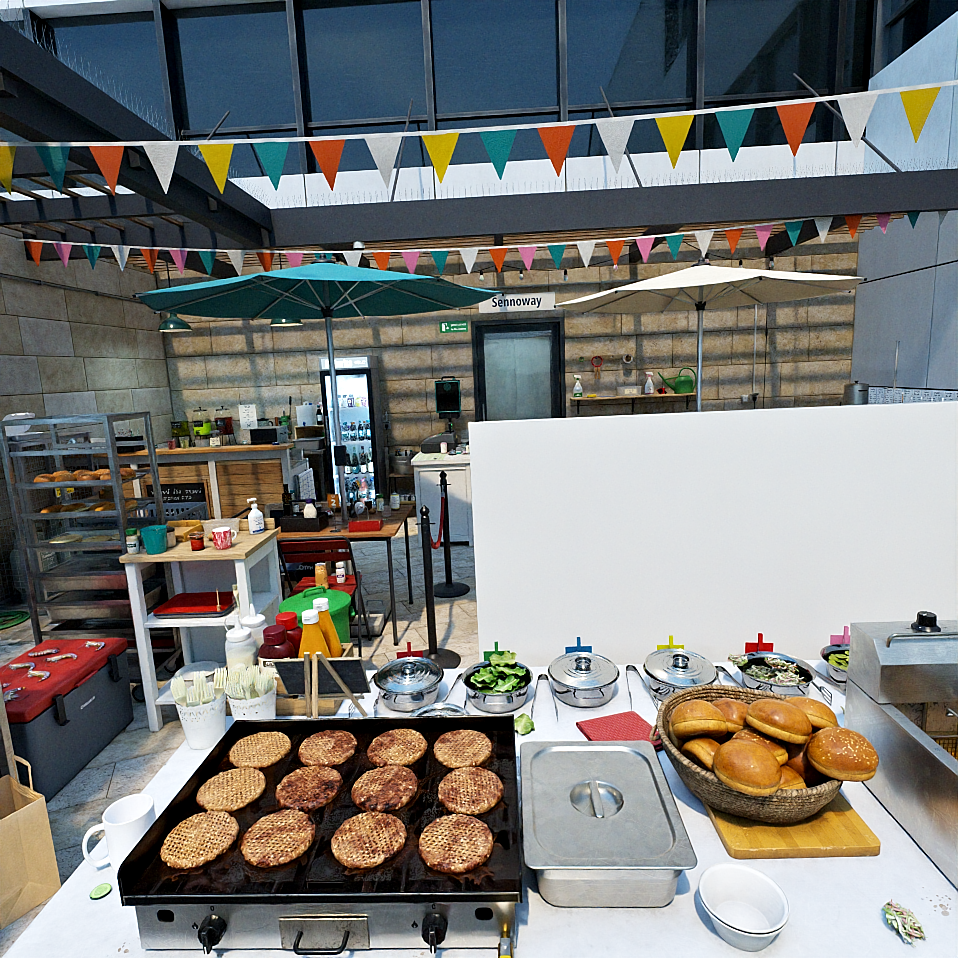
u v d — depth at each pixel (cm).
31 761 251.6
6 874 198.7
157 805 127.6
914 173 502.9
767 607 180.4
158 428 739.9
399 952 92.8
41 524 486.9
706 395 745.6
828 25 691.2
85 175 748.9
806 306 723.5
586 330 737.5
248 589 293.9
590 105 710.0
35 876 206.4
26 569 322.8
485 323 740.0
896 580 178.2
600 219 518.0
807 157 695.5
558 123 263.6
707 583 179.5
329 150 270.4
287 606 307.0
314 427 764.7
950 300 569.7
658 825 102.9
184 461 563.1
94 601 327.2
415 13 704.6
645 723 146.2
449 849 96.7
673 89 708.4
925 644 117.7
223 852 99.4
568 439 172.9
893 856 106.2
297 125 711.4
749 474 173.7
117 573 323.9
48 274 567.2
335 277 306.9
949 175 502.2
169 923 93.3
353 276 315.0
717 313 728.6
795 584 179.0
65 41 723.5
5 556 502.6
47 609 331.3
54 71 270.1
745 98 702.7
